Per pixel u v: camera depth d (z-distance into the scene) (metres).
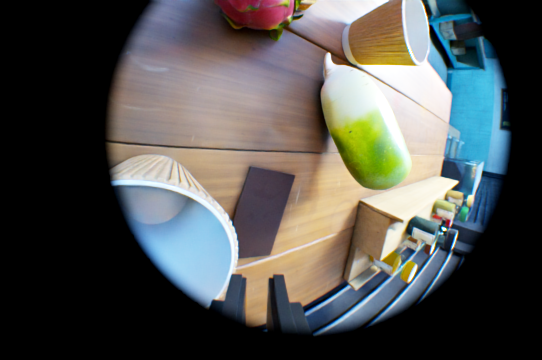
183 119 0.165
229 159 0.197
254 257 0.230
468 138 3.658
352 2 0.297
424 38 0.259
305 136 0.263
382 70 0.378
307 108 0.260
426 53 0.253
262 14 0.144
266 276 0.246
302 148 0.262
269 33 0.201
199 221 0.138
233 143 0.199
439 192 0.503
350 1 0.293
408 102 0.483
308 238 0.292
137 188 0.140
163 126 0.154
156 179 0.071
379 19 0.222
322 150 0.289
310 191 0.282
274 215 0.237
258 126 0.215
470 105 3.672
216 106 0.183
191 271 0.109
